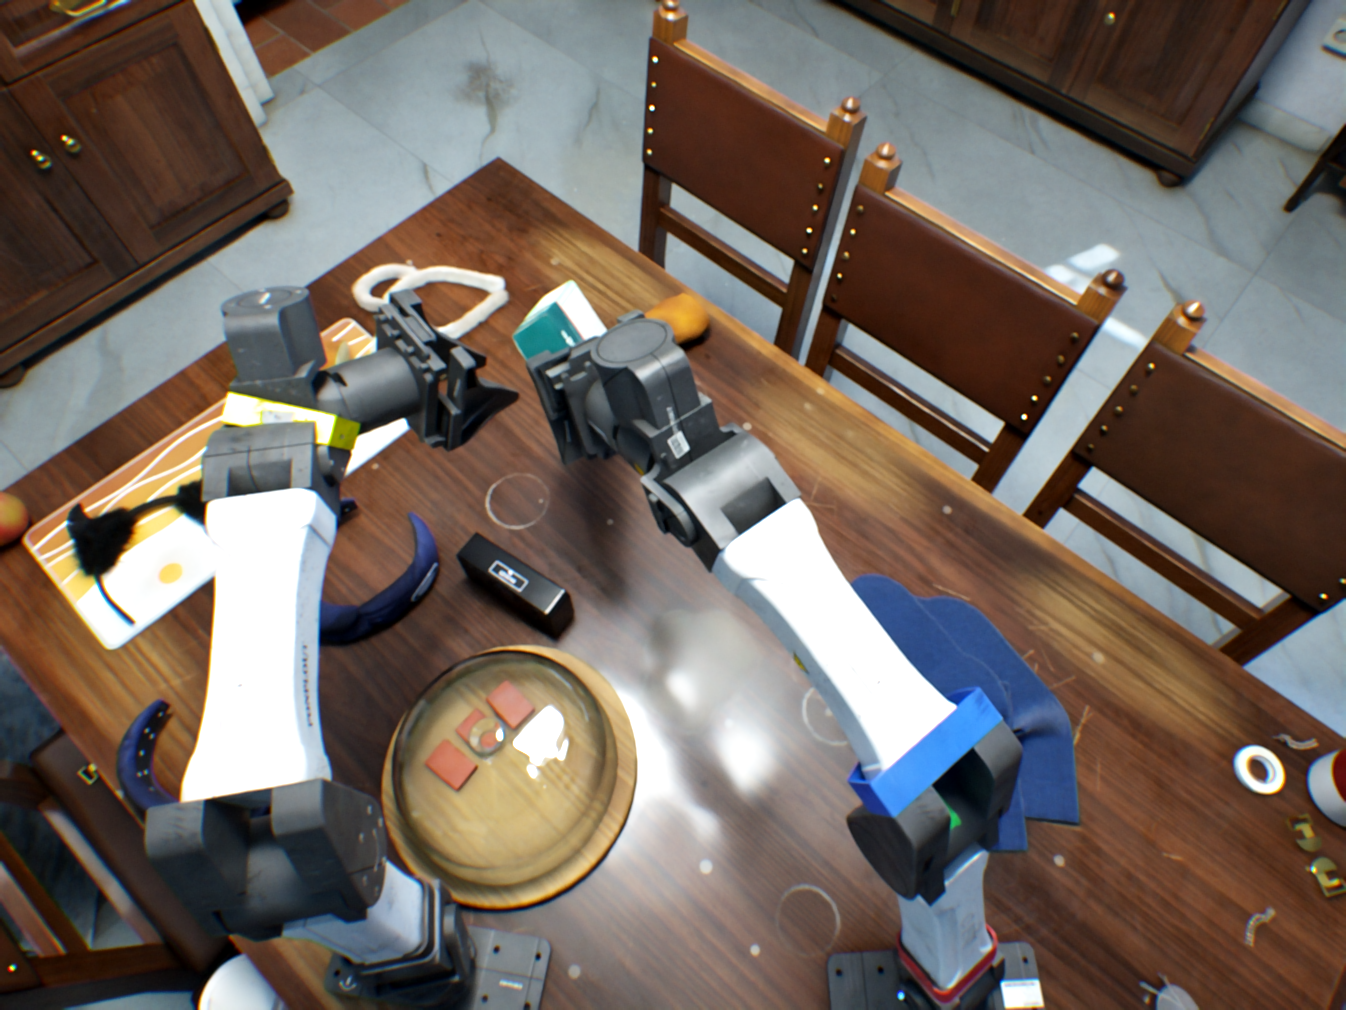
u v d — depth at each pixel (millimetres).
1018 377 1180
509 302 1260
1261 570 1128
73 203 1887
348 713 958
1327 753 975
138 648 985
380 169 2457
